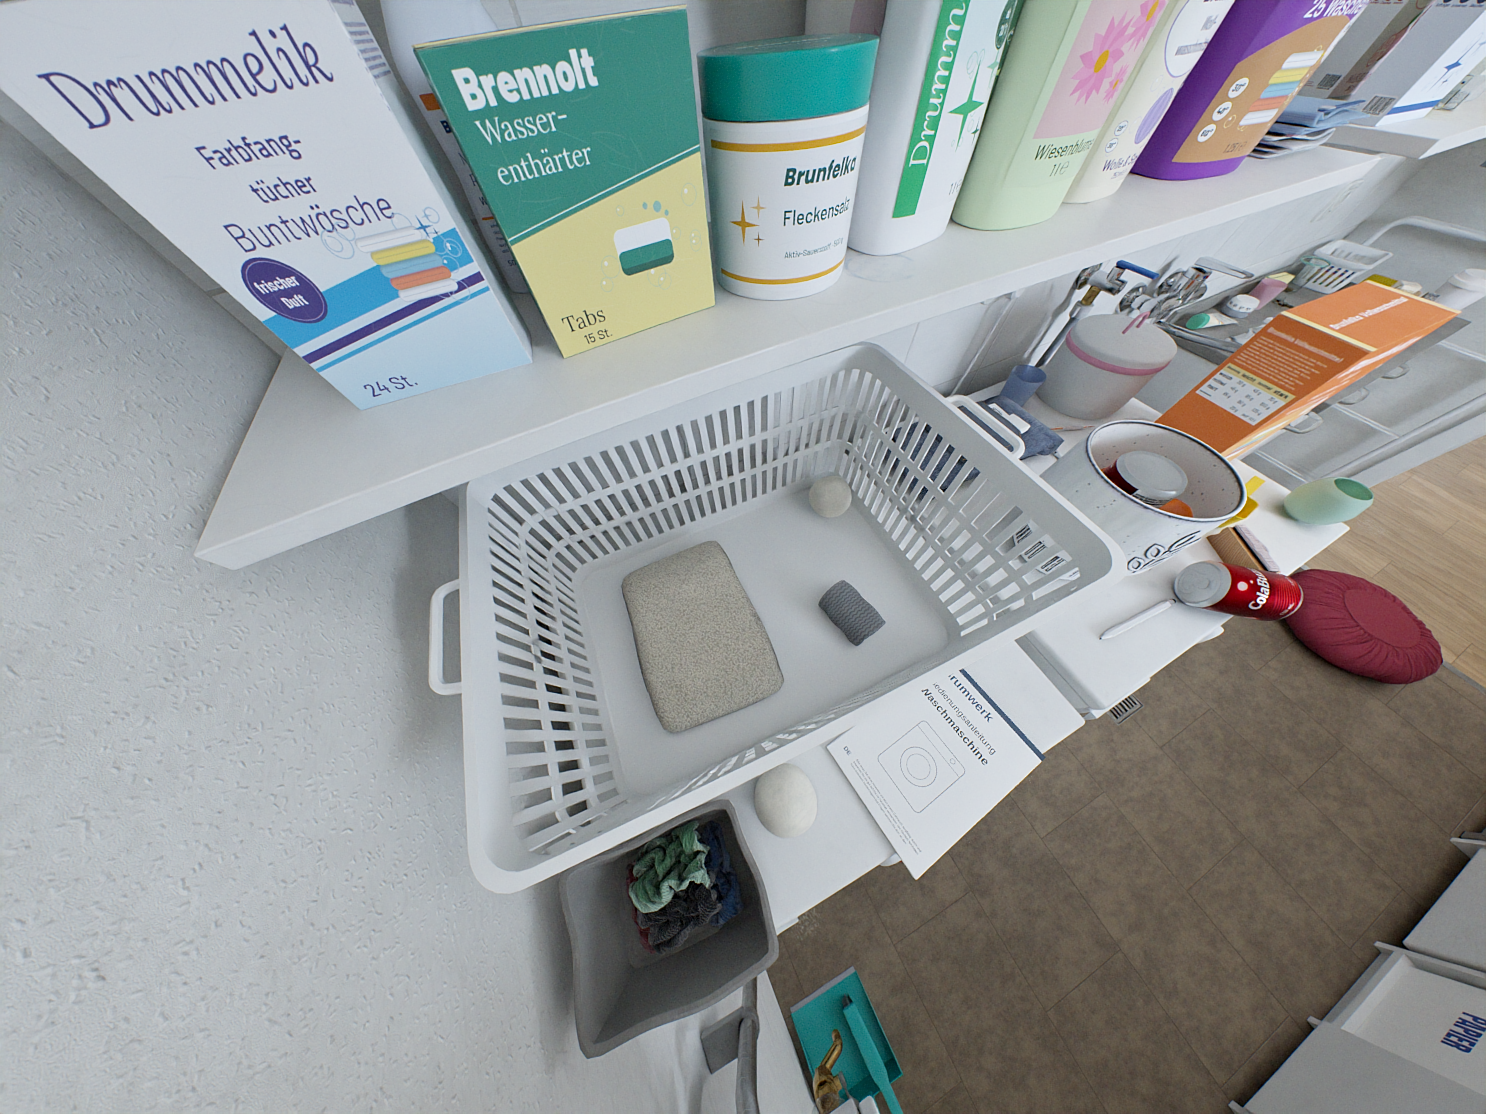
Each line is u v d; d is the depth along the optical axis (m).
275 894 0.161
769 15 0.264
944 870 1.079
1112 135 0.285
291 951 0.157
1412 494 1.638
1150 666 0.438
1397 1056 0.715
